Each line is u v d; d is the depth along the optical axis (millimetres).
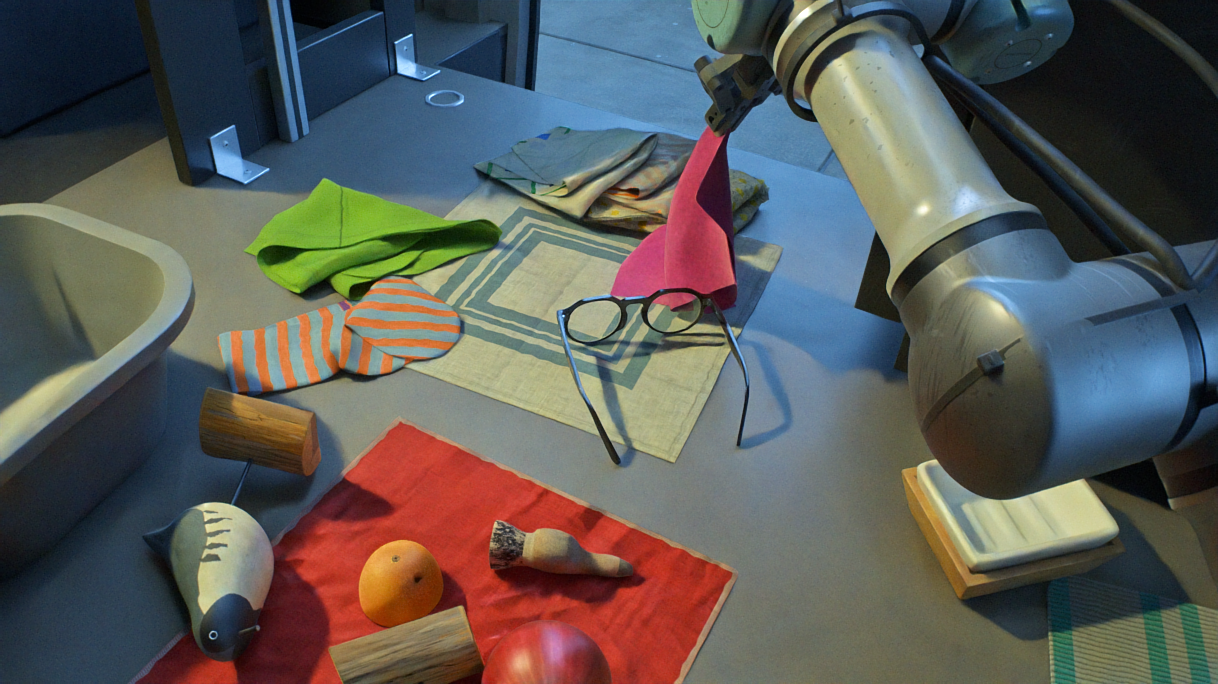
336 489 610
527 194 900
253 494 603
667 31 2995
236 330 736
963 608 559
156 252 614
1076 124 502
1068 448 264
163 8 796
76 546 559
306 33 1248
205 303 761
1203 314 279
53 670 490
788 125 2479
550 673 434
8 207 652
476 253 834
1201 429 288
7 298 668
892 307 676
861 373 733
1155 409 272
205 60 863
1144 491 643
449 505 605
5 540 509
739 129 2441
